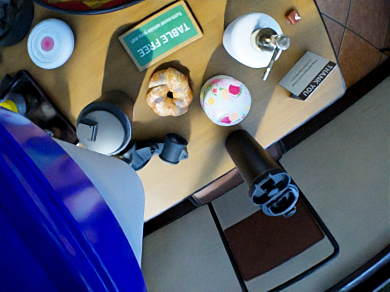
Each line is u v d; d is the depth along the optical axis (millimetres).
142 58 381
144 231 1416
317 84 377
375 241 601
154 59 386
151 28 359
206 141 489
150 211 558
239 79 435
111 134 309
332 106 1244
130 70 398
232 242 765
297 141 1232
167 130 465
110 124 302
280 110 479
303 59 422
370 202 719
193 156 501
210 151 502
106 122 300
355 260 607
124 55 384
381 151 832
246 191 1210
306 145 1185
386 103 986
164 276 1061
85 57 373
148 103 416
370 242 613
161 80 392
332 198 855
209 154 505
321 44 417
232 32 282
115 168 83
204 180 536
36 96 382
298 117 493
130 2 248
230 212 1162
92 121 295
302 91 397
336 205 819
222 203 1248
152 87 401
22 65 353
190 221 1282
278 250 663
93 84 399
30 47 318
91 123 294
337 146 1035
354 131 1024
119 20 353
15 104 332
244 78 435
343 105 1190
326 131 1160
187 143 452
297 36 405
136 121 446
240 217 1097
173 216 1378
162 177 515
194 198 940
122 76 401
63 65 371
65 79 384
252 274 657
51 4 230
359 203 751
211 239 1094
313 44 416
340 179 893
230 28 294
